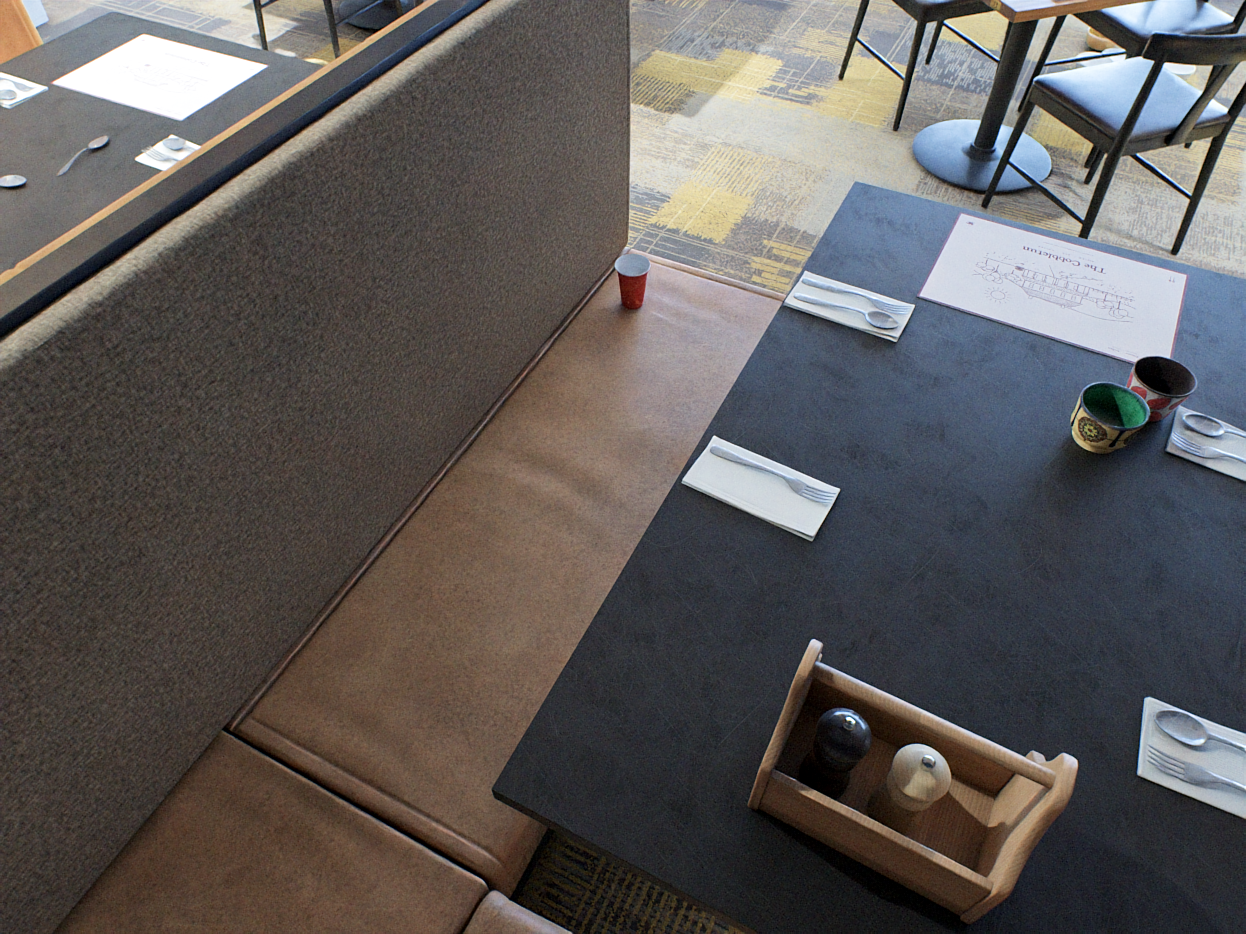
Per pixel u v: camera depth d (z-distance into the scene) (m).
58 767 1.030
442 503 1.613
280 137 1.074
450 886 1.183
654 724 1.017
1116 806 0.952
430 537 1.563
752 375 1.397
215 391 1.045
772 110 3.433
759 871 0.911
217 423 1.066
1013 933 0.872
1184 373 1.305
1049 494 1.236
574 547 1.548
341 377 1.253
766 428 1.322
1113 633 1.091
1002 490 1.241
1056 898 0.893
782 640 1.087
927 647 1.080
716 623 1.103
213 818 1.244
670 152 3.233
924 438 1.307
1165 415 1.308
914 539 1.186
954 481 1.252
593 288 2.019
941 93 3.515
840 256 1.601
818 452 1.290
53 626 0.951
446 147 1.296
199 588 1.142
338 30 3.928
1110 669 1.059
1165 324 1.470
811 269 1.576
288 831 1.233
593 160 1.756
